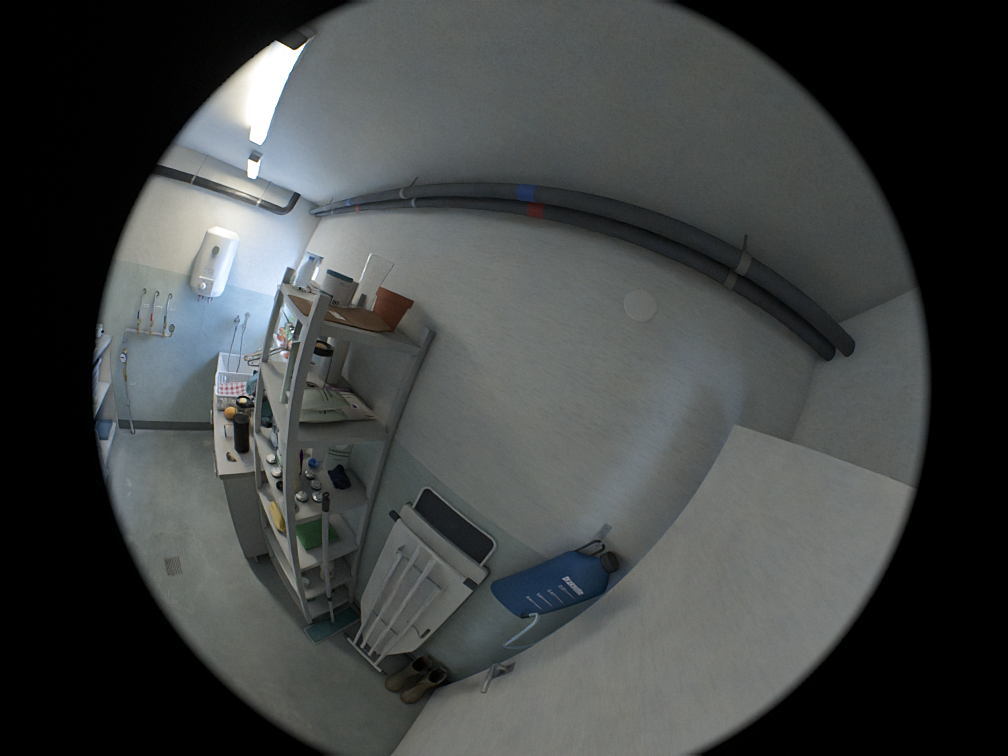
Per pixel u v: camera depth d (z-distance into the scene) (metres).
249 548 0.695
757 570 0.142
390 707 0.386
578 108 0.246
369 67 0.154
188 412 0.920
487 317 0.686
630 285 0.538
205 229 0.585
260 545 0.777
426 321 0.777
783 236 0.222
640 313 0.523
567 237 0.606
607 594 0.421
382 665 0.658
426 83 0.233
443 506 0.702
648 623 0.245
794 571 0.088
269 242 1.190
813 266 0.203
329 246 1.250
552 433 0.596
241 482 0.658
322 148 0.507
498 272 0.683
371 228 1.018
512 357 0.649
